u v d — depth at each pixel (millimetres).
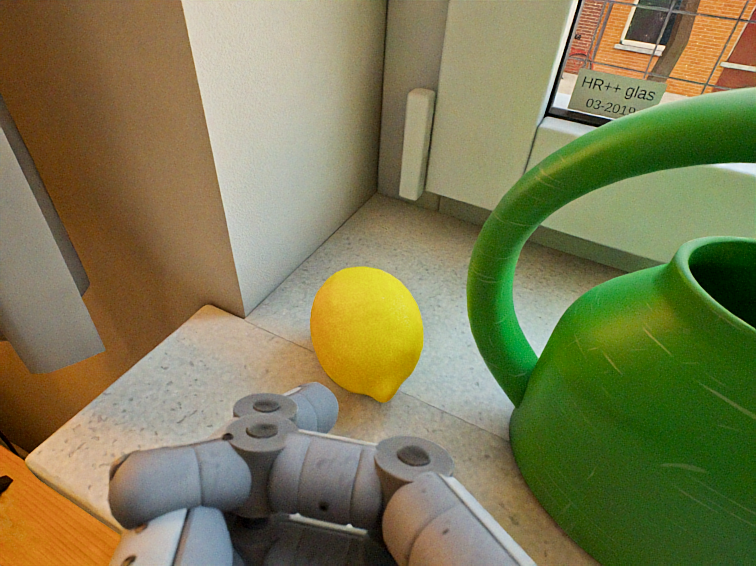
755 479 140
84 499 213
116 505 90
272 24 230
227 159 235
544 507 214
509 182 331
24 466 601
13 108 280
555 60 275
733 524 149
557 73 293
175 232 279
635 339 162
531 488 219
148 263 316
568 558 205
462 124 322
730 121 126
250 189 259
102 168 275
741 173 266
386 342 224
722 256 173
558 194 162
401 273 336
